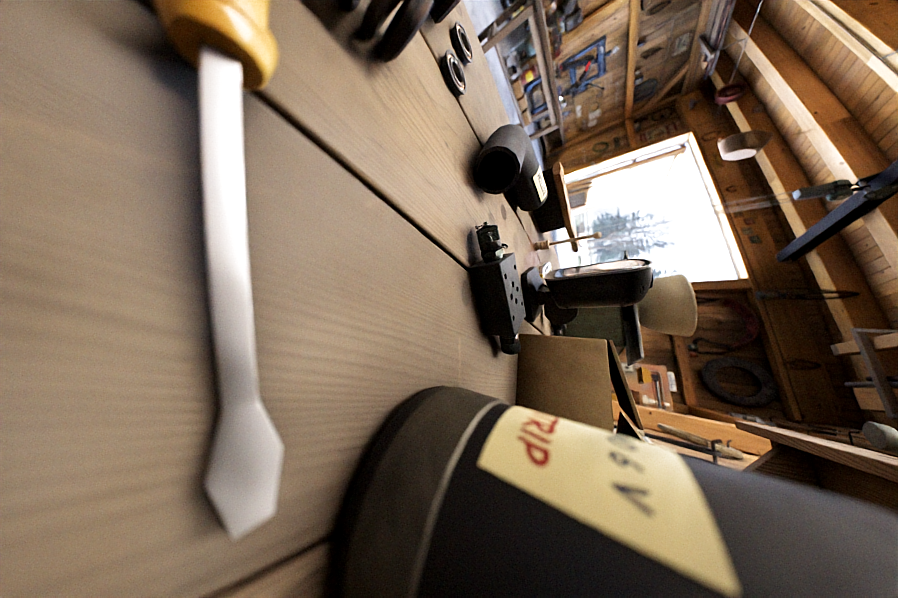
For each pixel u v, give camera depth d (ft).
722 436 3.806
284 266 0.235
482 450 0.232
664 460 0.191
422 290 0.426
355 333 0.301
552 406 0.752
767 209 10.693
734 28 10.254
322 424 0.256
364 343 0.312
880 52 5.144
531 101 17.687
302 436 0.238
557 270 1.108
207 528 0.172
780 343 8.716
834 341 8.109
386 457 0.261
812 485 1.070
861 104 6.335
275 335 0.224
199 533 0.168
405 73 0.426
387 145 0.374
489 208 0.750
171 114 0.170
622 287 0.773
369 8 0.283
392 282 0.363
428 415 0.297
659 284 1.570
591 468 0.189
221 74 0.165
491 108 0.853
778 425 7.570
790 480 1.119
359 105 0.330
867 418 7.050
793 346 8.467
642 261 0.845
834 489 0.980
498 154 0.828
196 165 0.182
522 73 15.554
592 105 16.964
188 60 0.169
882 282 6.408
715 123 12.981
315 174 0.269
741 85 10.986
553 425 0.257
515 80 8.525
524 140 0.659
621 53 13.861
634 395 7.244
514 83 8.479
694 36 12.362
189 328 0.174
